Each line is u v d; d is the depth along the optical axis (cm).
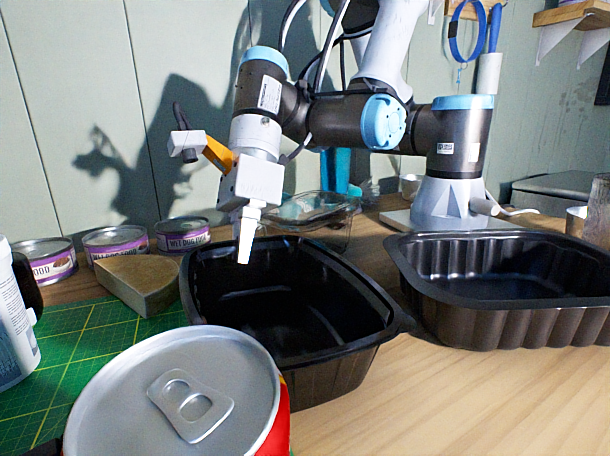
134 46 52.3
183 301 25.5
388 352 29.3
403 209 72.1
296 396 21.8
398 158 87.8
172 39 54.6
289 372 20.5
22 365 26.5
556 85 116.6
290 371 18.7
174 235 49.5
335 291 32.8
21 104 47.5
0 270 24.5
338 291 32.4
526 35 100.6
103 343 30.9
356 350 20.4
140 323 33.8
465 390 25.1
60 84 49.1
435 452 20.6
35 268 41.4
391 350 29.5
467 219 52.8
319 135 43.6
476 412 23.2
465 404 23.9
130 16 51.0
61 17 47.1
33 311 33.0
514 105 107.3
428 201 55.3
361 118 37.7
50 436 21.9
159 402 10.0
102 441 9.1
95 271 42.1
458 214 53.1
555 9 94.8
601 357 28.1
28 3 45.1
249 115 38.5
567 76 118.6
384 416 23.1
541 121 118.0
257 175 36.1
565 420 22.5
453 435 21.6
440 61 85.9
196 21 55.7
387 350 29.5
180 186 61.7
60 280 43.7
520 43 100.2
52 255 42.5
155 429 9.4
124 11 50.6
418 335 31.4
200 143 36.1
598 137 144.7
